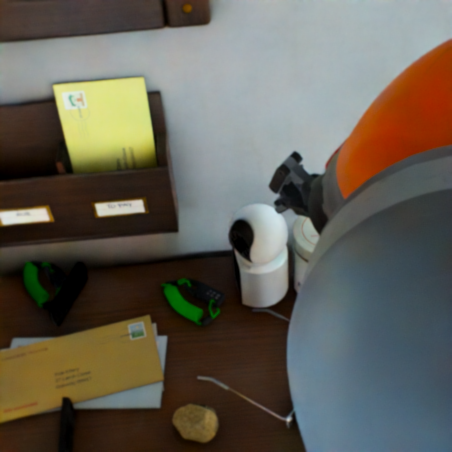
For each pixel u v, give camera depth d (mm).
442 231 199
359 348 192
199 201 984
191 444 841
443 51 372
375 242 209
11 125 855
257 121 885
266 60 819
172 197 895
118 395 888
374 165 383
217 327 959
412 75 376
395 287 192
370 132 385
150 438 850
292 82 845
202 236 1039
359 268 205
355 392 191
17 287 1032
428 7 781
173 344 944
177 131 889
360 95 866
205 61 815
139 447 843
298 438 838
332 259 223
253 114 877
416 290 188
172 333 957
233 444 838
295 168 612
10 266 1061
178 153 916
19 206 889
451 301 182
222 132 895
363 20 788
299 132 903
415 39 811
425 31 804
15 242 939
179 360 926
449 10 786
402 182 238
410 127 355
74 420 870
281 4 767
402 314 187
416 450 177
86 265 1071
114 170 863
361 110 883
